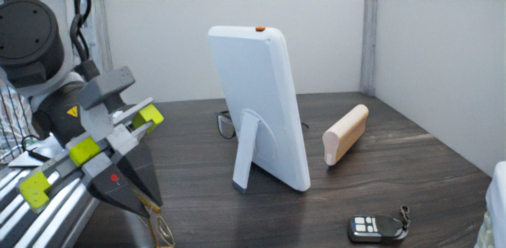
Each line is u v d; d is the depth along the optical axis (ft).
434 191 1.245
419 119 1.998
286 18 2.544
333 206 1.204
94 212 1.146
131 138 0.842
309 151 1.696
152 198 0.833
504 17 1.136
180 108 2.501
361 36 2.679
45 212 0.931
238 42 1.083
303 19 2.564
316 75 2.779
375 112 2.297
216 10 2.448
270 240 1.026
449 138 1.660
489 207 0.592
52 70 0.633
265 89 1.093
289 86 1.020
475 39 1.361
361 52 2.740
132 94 2.635
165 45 2.507
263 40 0.952
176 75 2.623
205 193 1.316
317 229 1.073
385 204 1.190
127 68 0.685
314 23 2.588
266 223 1.117
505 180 0.534
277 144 1.228
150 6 2.359
